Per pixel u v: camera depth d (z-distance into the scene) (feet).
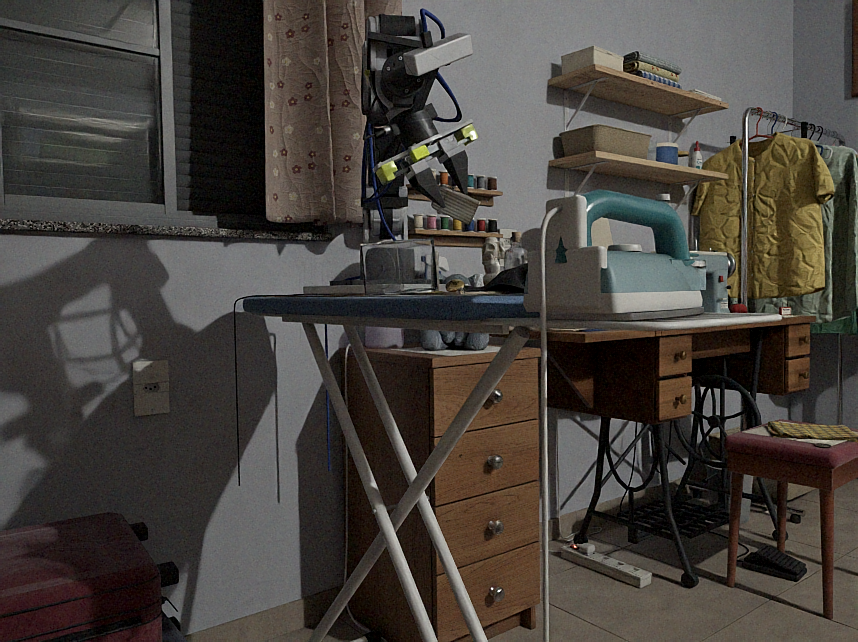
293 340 5.682
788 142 8.265
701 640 5.463
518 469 5.439
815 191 8.049
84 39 4.750
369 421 5.582
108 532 3.816
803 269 8.149
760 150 8.667
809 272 8.120
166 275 5.037
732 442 6.317
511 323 2.527
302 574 5.790
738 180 8.765
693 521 7.195
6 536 3.696
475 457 5.153
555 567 6.933
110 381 4.819
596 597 6.247
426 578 5.040
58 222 4.521
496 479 5.293
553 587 6.470
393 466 5.329
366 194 3.914
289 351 5.663
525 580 5.521
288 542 5.702
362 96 3.730
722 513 7.482
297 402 5.720
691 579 6.372
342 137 5.458
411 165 3.118
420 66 2.703
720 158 8.946
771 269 8.472
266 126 5.186
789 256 8.267
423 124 3.124
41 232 4.534
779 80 10.707
